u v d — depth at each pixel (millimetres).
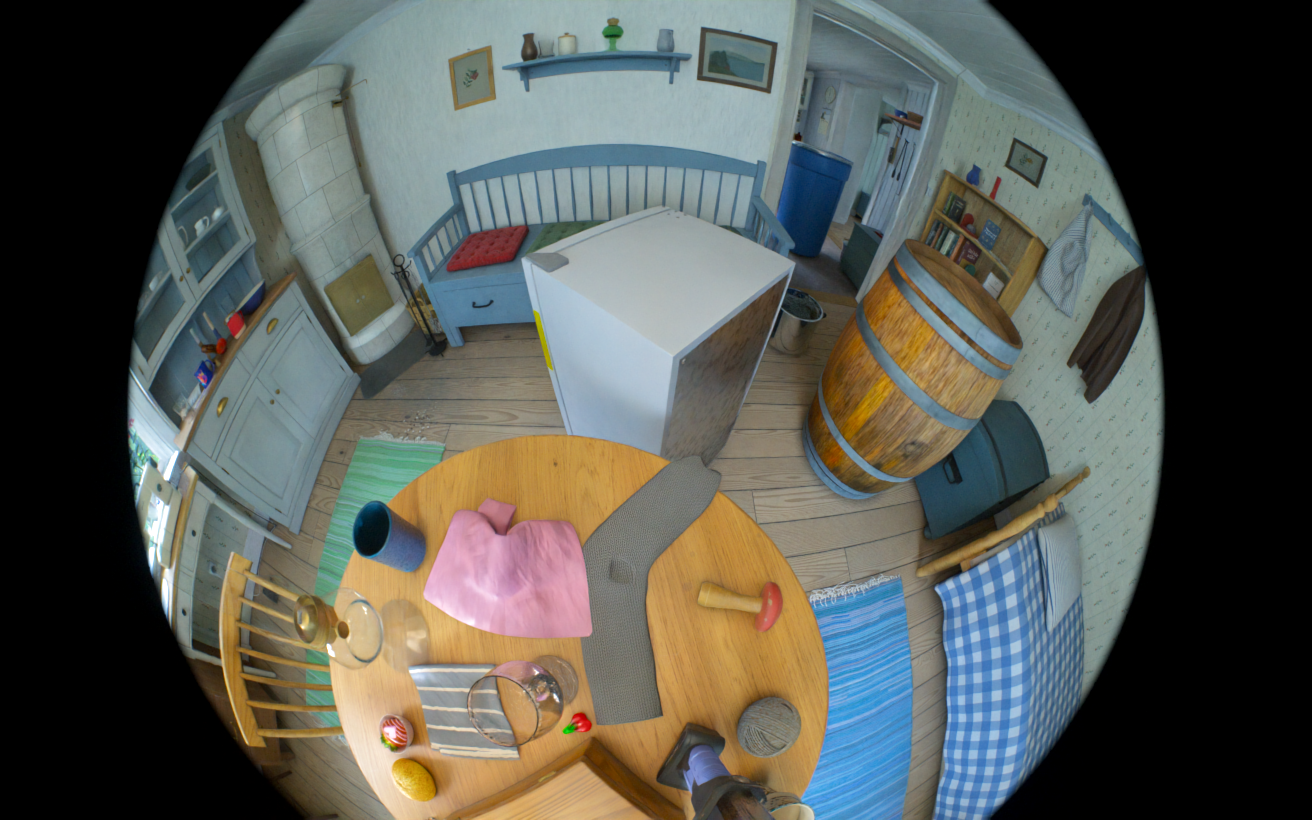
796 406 1508
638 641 329
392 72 691
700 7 696
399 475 1187
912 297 647
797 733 210
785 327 1590
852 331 933
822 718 255
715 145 1330
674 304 531
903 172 1624
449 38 663
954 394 614
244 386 614
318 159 657
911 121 1166
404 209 1435
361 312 1371
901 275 687
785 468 1304
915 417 730
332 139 670
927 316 611
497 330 1773
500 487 448
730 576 386
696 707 283
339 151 760
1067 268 418
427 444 1295
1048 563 383
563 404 1010
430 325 1685
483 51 787
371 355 1585
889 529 1115
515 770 210
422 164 1235
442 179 1349
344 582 315
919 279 613
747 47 851
